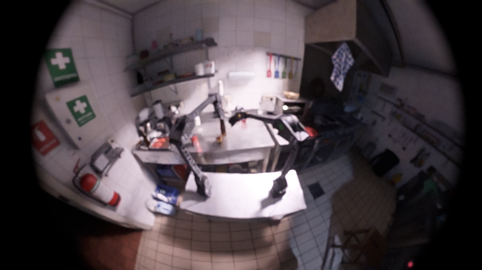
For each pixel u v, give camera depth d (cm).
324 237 54.4
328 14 40.0
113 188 30.6
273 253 52.5
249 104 133.9
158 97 100.7
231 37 82.8
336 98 149.7
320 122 119.3
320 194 109.2
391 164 65.9
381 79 91.2
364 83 136.7
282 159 120.4
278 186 53.4
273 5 60.8
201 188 53.4
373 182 88.3
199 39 62.0
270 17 71.3
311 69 114.7
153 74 82.1
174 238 53.3
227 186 67.7
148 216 58.2
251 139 96.7
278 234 72.4
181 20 56.1
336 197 96.7
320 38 65.2
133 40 44.8
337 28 41.0
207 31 73.0
